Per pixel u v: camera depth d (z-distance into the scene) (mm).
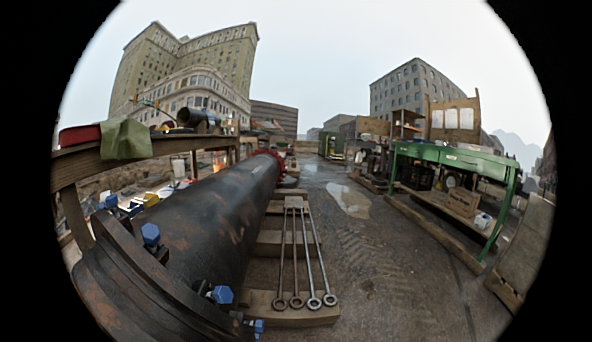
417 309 375
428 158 1081
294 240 833
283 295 471
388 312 422
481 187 2126
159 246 148
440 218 1255
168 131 613
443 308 296
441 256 690
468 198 673
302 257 867
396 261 776
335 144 6255
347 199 1919
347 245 1004
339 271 756
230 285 270
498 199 1480
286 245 831
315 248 854
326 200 1870
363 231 1181
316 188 2337
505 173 273
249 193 655
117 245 71
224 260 297
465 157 645
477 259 404
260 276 690
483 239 575
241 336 136
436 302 358
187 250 219
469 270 426
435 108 1423
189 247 229
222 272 267
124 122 209
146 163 4277
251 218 560
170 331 58
